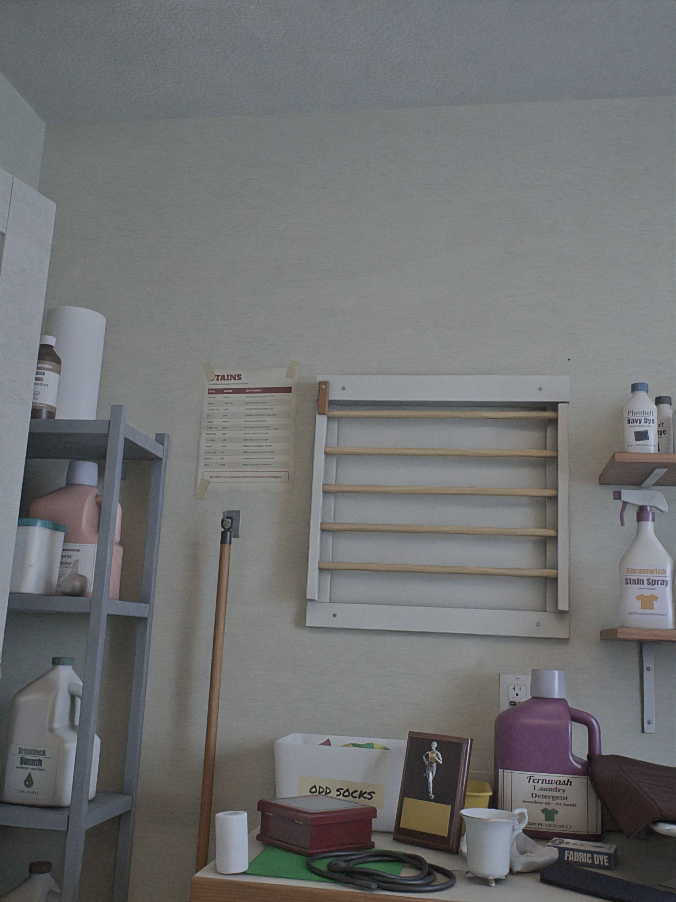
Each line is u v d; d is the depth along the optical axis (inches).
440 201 81.15
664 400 71.43
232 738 74.12
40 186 88.03
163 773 74.40
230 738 74.15
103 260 85.24
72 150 88.32
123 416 69.74
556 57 75.47
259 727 73.97
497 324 77.94
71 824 63.54
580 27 71.71
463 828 63.04
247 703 74.52
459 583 73.60
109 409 81.96
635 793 52.82
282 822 56.42
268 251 82.77
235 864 49.75
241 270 82.79
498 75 78.21
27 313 66.67
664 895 48.39
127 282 84.36
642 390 68.16
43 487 81.37
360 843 56.63
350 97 82.42
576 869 51.60
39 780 65.99
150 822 73.74
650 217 77.80
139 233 85.25
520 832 52.52
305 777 64.06
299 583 75.93
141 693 74.32
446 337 78.41
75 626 78.20
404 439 76.82
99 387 82.57
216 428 79.91
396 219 81.45
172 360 82.00
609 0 68.60
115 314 83.86
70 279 85.37
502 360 77.20
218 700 72.95
